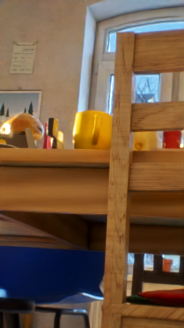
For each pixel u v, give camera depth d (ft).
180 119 3.686
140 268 6.704
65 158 4.022
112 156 3.771
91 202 4.060
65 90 12.778
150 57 3.793
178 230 6.485
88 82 13.312
